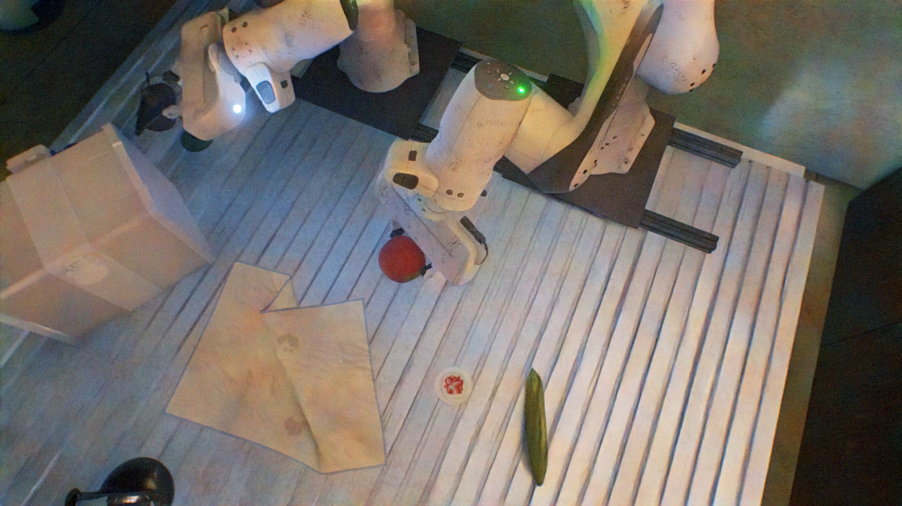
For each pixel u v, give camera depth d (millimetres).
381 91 1172
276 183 1127
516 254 1066
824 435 1620
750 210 1106
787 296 1034
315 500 896
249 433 934
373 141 1174
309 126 1183
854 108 1793
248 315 1015
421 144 692
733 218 1112
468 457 932
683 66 747
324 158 1165
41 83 2268
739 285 1055
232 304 1024
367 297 1031
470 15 2179
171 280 1019
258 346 993
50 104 2227
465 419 945
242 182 1128
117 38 2365
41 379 970
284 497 896
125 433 944
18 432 935
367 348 992
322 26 692
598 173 1093
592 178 1092
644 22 543
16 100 2234
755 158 1158
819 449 1616
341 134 1175
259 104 1211
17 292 807
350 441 920
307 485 903
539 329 1008
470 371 977
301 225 1094
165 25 1295
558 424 942
